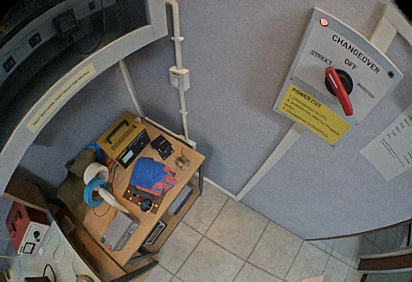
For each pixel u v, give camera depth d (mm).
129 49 271
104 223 583
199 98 632
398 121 183
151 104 902
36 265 343
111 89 721
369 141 294
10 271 254
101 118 770
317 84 245
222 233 1196
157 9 244
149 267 850
